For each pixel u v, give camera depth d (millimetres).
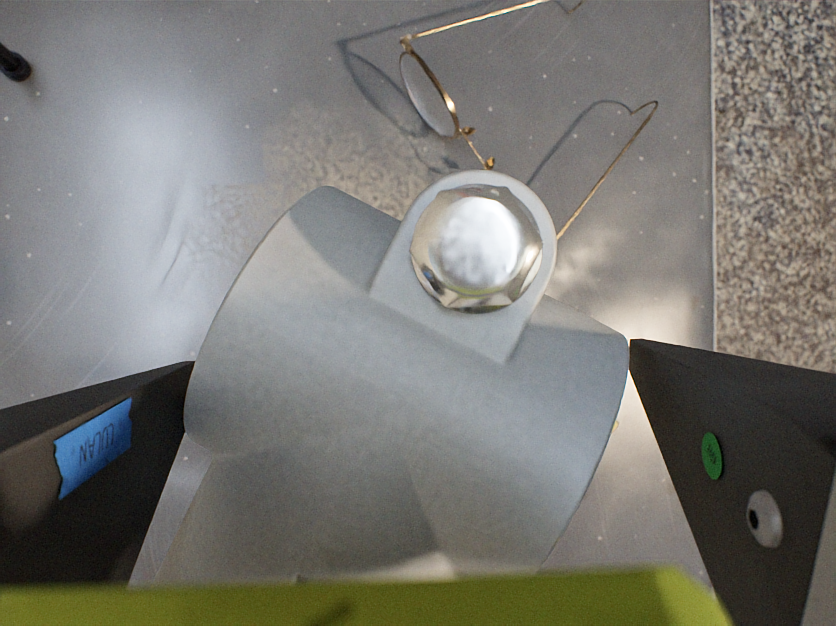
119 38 317
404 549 100
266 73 335
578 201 375
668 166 389
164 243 324
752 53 1009
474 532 99
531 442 96
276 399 99
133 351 321
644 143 385
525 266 91
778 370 84
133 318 321
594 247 379
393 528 99
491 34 362
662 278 389
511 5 365
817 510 59
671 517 393
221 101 329
